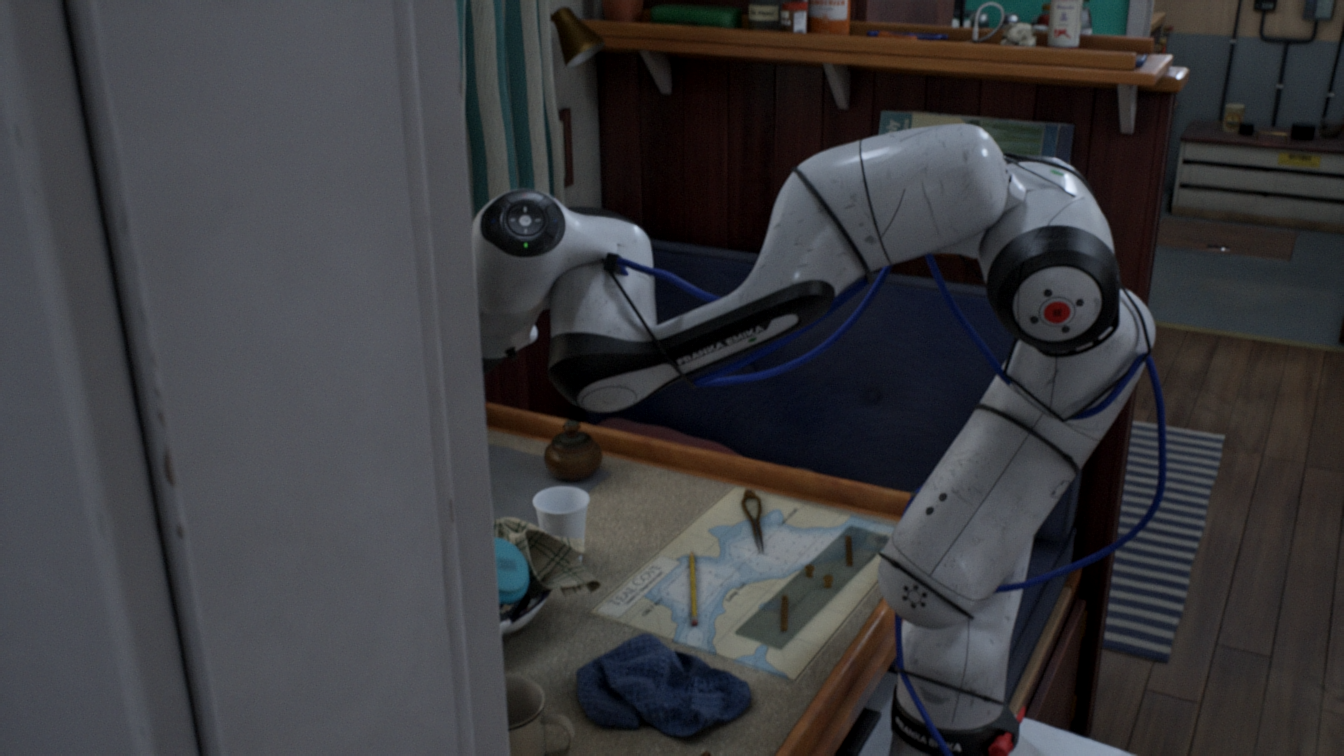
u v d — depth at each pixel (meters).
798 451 2.387
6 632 0.219
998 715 1.366
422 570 0.266
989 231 1.123
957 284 2.242
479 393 0.319
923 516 1.243
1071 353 1.116
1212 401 3.943
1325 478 3.477
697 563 1.682
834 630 1.539
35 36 0.174
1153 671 2.701
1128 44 2.054
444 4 0.282
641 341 1.134
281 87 0.209
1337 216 5.489
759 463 1.873
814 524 1.772
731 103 2.353
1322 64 5.677
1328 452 3.618
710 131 2.391
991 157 1.083
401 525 0.257
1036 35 2.114
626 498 1.848
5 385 0.195
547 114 2.103
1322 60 5.672
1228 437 3.713
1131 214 2.097
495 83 1.974
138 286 0.192
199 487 0.208
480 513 0.328
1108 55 1.923
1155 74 1.907
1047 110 2.101
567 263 1.161
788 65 2.278
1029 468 1.201
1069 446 1.187
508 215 1.126
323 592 0.240
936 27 2.184
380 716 0.262
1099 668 2.458
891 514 1.794
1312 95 5.736
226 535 0.215
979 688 1.331
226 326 0.207
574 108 2.411
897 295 2.232
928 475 2.274
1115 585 2.997
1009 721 1.367
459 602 0.288
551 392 2.508
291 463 0.226
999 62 2.000
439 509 0.275
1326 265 5.120
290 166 0.214
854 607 1.584
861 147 1.113
